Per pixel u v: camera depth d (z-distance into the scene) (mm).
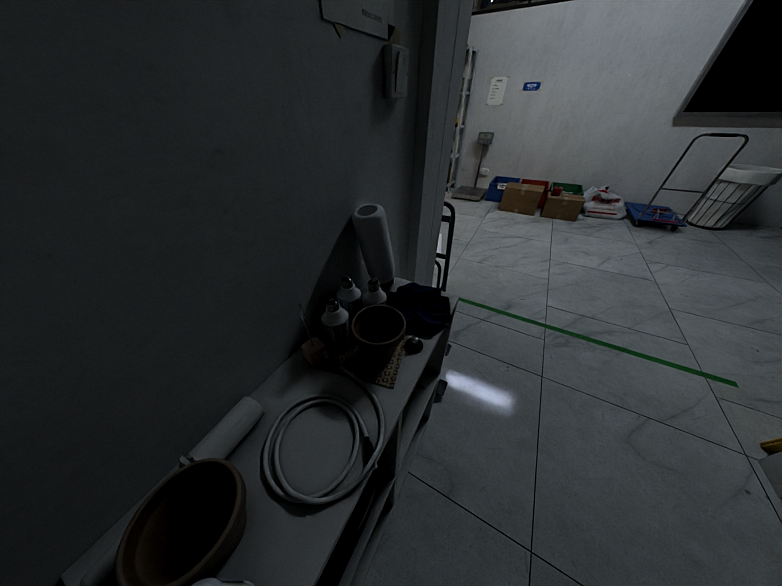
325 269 574
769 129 2596
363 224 562
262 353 482
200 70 273
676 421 1207
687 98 2687
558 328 1693
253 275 410
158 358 324
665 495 986
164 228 288
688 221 3094
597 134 3203
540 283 2105
